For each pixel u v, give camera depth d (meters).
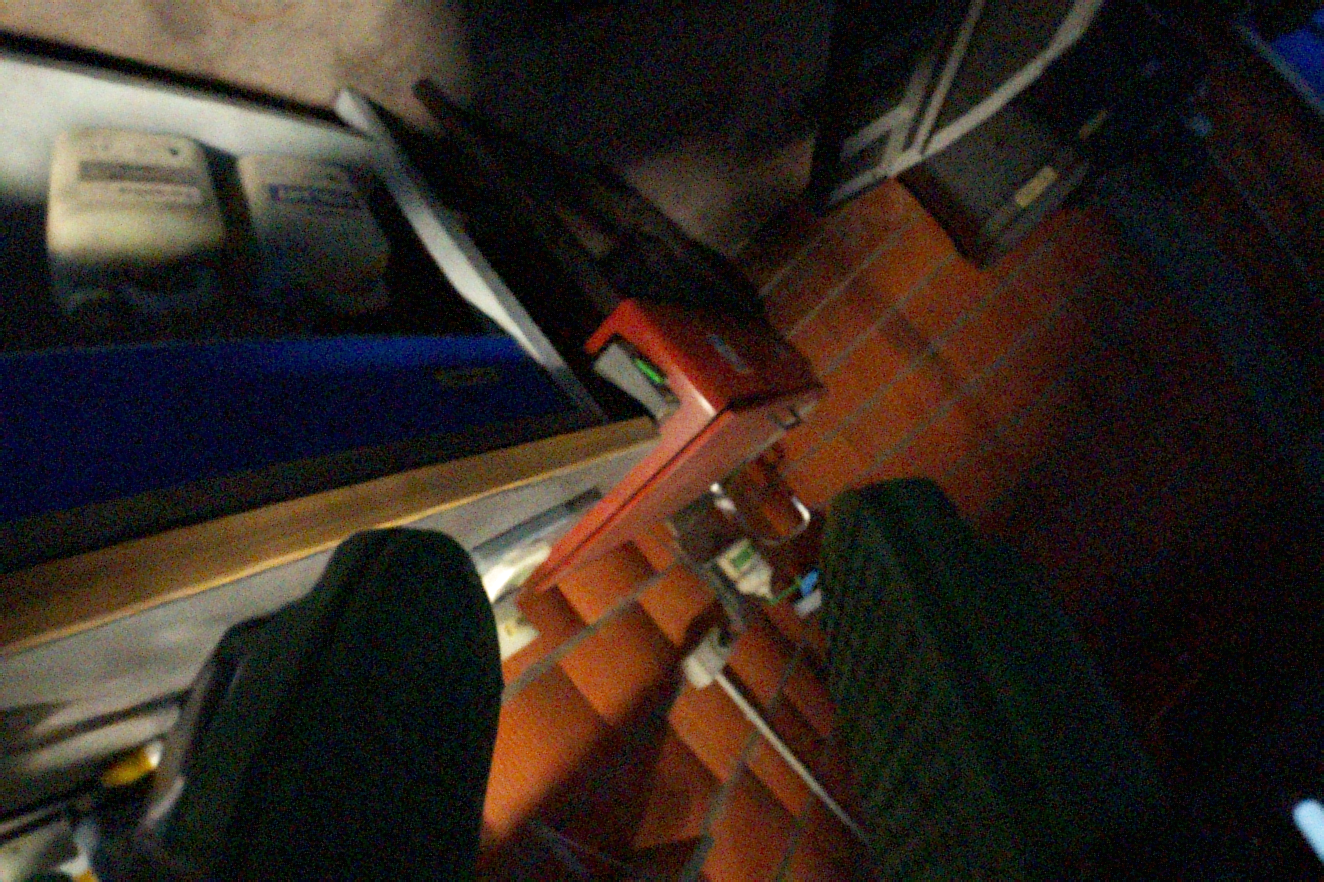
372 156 0.658
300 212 0.503
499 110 0.975
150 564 0.156
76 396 0.182
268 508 0.218
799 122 1.784
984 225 1.451
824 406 2.431
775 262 2.416
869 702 0.054
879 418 2.327
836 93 0.449
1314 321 1.296
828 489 2.486
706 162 1.668
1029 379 2.001
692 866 0.622
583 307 1.596
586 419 0.506
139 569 0.151
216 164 0.477
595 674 1.039
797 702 1.435
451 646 0.060
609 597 1.229
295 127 0.526
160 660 0.178
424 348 0.444
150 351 0.235
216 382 0.265
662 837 0.848
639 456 0.563
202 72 0.486
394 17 0.640
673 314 0.738
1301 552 1.431
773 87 1.494
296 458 0.283
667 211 1.793
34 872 0.144
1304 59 1.035
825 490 2.493
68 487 0.160
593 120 1.183
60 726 0.139
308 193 0.533
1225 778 1.701
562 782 0.810
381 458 0.303
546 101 1.035
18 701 0.107
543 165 0.975
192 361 0.257
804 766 1.253
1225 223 1.441
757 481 2.335
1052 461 1.995
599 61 1.020
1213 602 1.675
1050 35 0.633
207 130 0.433
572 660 1.025
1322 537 1.370
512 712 0.848
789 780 1.179
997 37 0.542
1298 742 1.485
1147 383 1.744
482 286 0.588
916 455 2.274
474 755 0.061
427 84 0.780
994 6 0.461
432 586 0.059
